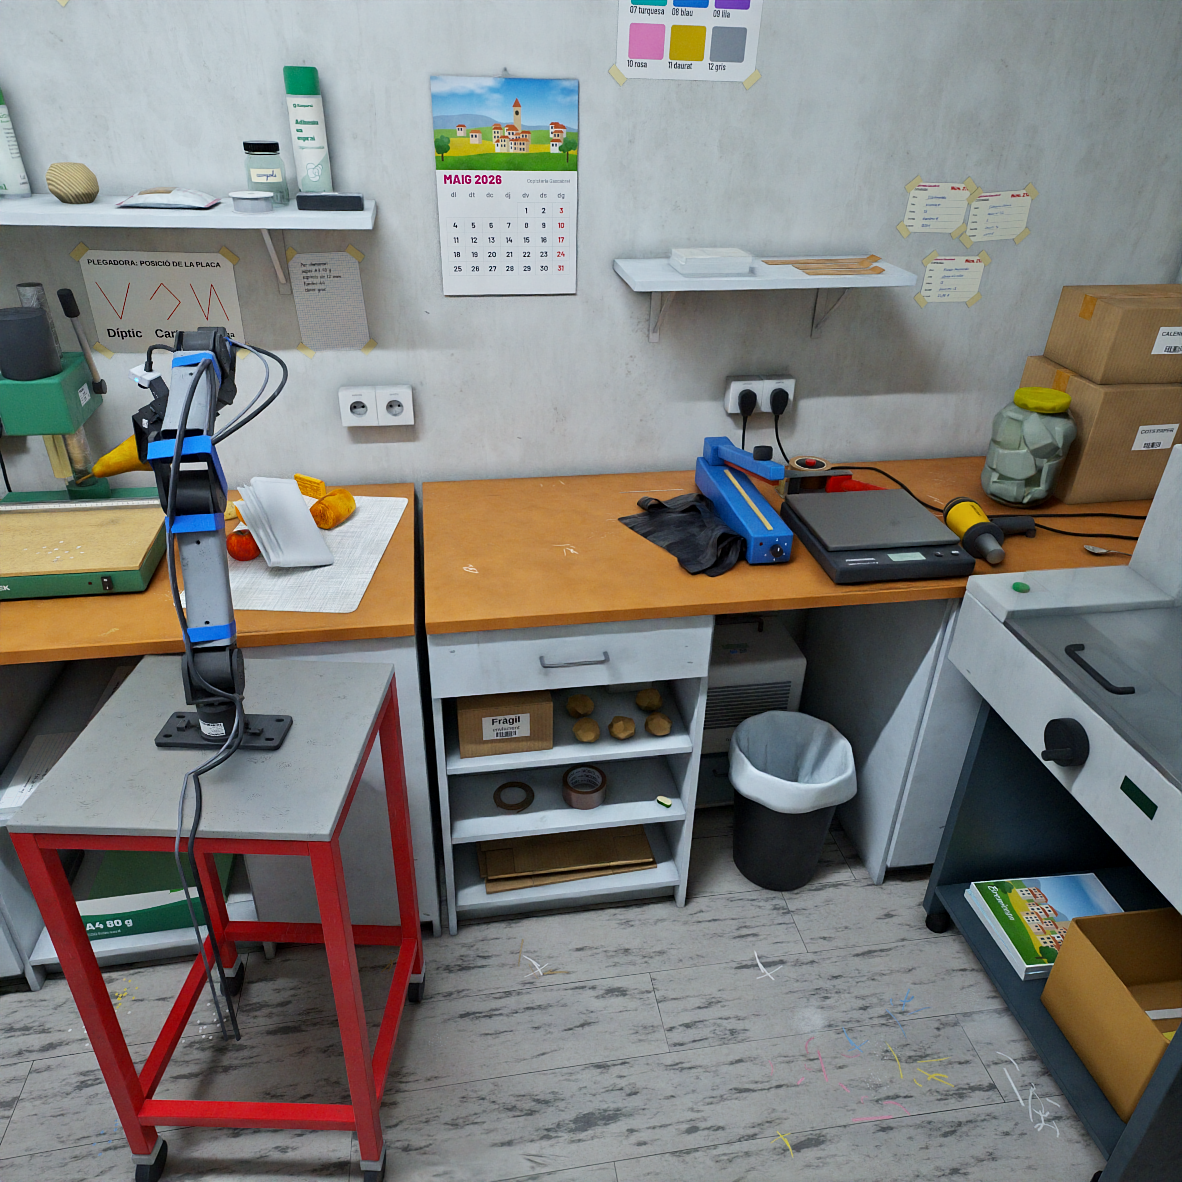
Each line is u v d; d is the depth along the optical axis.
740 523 1.937
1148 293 2.154
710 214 2.062
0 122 1.718
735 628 2.442
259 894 1.977
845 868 2.377
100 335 1.983
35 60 1.735
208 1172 1.717
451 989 2.046
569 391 2.214
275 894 1.984
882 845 2.277
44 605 1.715
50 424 1.765
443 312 2.073
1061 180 2.156
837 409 2.355
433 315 2.073
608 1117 1.811
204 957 1.337
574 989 2.052
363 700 1.506
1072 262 2.261
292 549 1.817
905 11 1.927
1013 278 2.257
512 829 2.047
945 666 1.969
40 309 1.736
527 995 2.036
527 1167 1.729
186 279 1.955
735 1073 1.894
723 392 2.280
